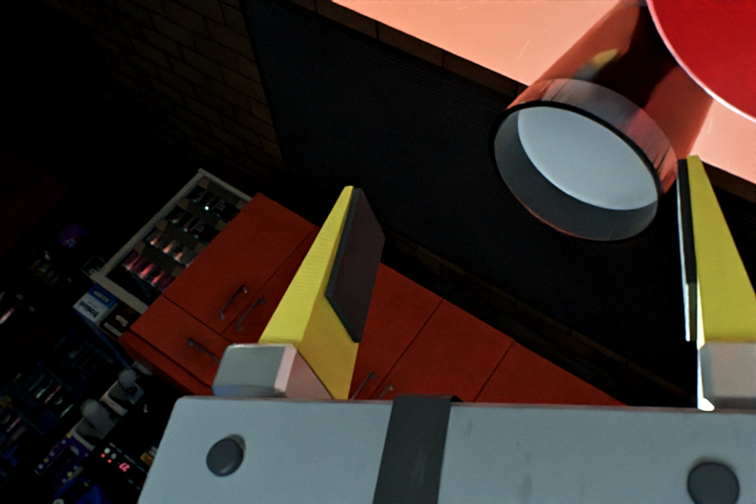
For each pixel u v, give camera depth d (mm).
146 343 2611
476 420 111
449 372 2451
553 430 106
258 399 127
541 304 2423
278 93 2451
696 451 98
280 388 140
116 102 3446
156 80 2985
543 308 2434
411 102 2039
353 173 2544
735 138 381
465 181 2164
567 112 320
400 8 462
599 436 103
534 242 2180
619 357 2379
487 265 2449
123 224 4370
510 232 2218
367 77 2078
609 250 1989
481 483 104
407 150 2230
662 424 101
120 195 4230
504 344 2491
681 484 96
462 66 1811
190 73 2750
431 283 2727
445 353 2488
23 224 3807
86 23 2990
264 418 123
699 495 92
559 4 386
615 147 318
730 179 1562
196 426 127
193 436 126
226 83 2634
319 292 158
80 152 4005
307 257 166
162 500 120
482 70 1778
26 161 4038
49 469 2640
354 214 173
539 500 100
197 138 3172
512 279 2417
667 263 1882
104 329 2777
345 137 2397
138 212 4431
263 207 2870
